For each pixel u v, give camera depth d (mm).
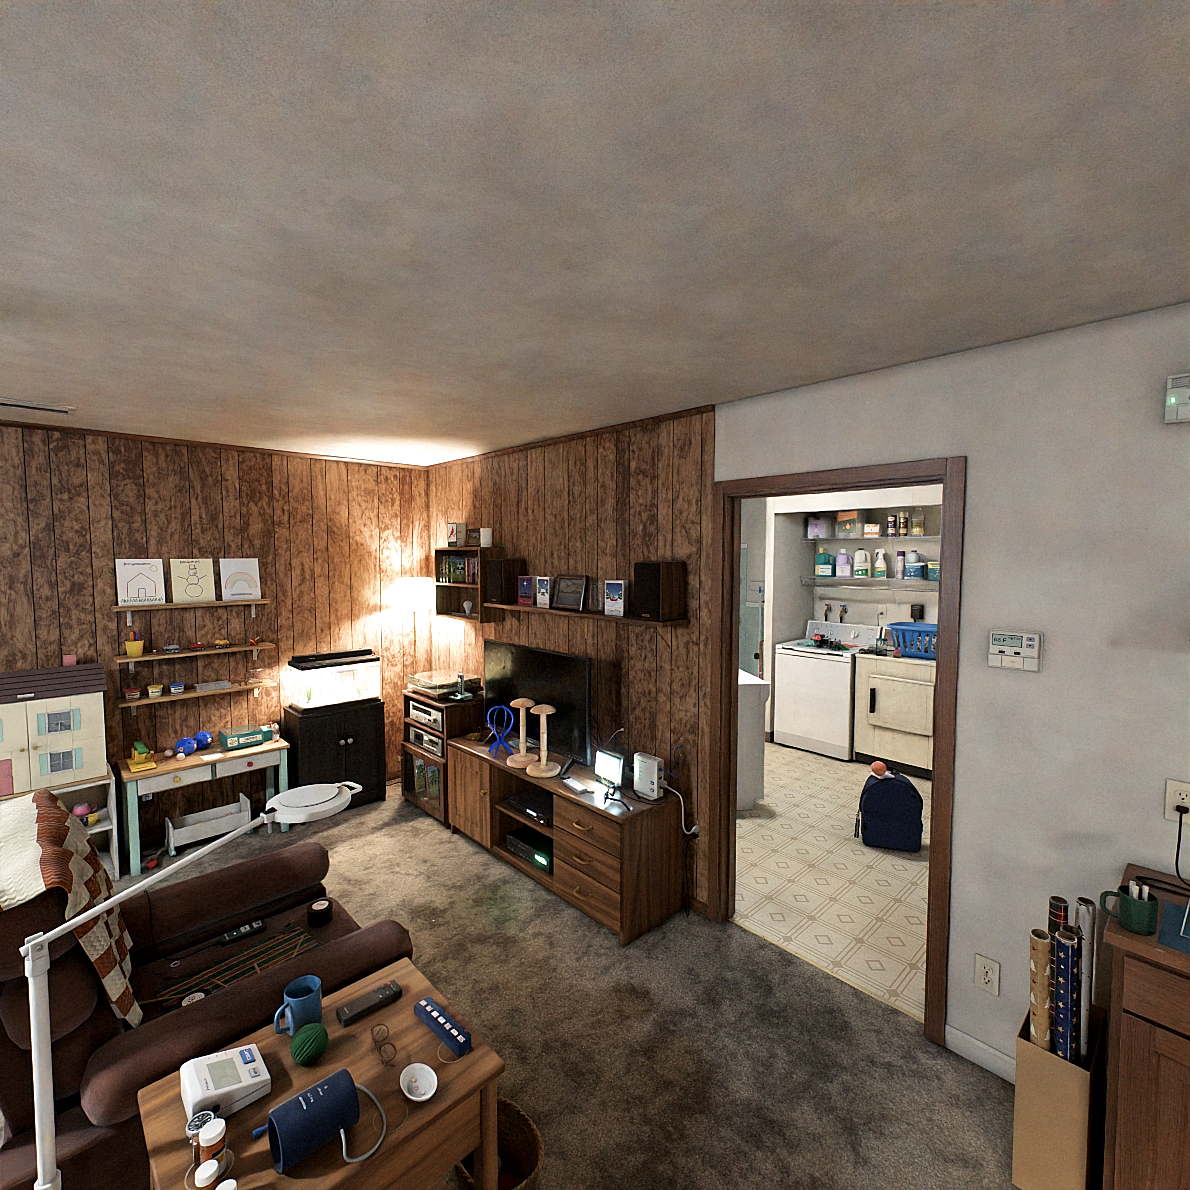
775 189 1117
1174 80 870
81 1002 1365
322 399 2647
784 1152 1776
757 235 1278
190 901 1981
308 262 1399
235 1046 1401
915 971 2537
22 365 2187
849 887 3164
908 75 855
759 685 4068
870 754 4923
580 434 3373
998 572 1974
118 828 3506
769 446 2555
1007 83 871
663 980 2474
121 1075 1323
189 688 3709
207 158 1034
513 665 3532
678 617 2873
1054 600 1871
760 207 1175
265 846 3601
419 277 1472
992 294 1576
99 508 3377
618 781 2944
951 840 2113
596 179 1086
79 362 2147
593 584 3386
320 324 1777
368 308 1659
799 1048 2142
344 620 4335
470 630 4365
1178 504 1664
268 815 1389
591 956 2619
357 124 950
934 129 963
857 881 3221
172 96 896
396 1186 1205
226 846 3602
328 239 1296
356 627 4398
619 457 3193
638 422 3054
